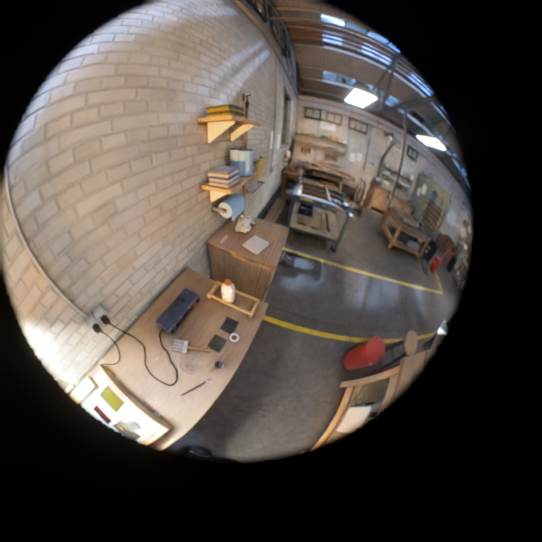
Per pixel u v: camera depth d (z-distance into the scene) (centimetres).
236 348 56.0
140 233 60.7
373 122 277.4
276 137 230.0
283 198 380.8
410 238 203.6
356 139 352.8
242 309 70.4
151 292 73.5
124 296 55.3
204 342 57.8
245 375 89.4
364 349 63.6
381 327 95.7
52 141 13.2
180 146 67.3
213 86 66.9
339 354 90.4
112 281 48.6
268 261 100.8
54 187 19.8
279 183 363.2
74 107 14.8
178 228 84.9
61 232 25.2
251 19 42.8
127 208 51.4
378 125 268.3
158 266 76.1
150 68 30.4
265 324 137.4
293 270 201.5
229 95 84.4
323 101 340.8
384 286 148.8
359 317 121.8
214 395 33.8
